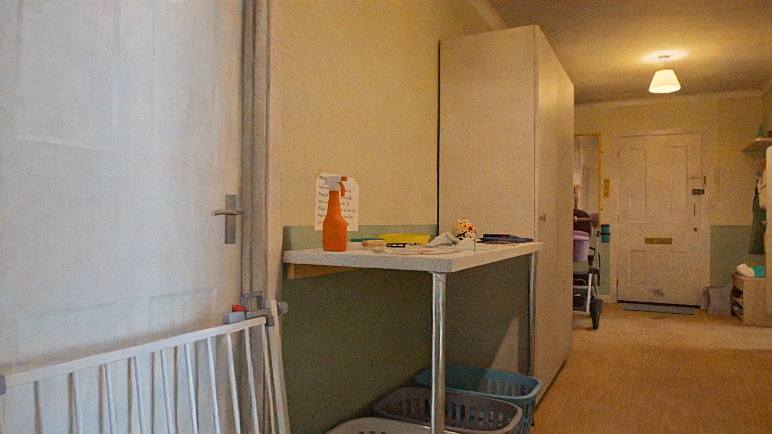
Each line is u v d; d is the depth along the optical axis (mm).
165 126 1355
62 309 1110
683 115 5978
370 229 2170
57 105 1103
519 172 2617
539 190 2601
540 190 2624
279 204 1620
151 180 1311
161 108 1343
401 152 2433
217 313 1514
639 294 6183
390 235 2239
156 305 1332
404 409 2266
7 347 1010
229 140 1554
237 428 1362
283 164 1658
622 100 6239
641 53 4498
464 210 2751
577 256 4771
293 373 1708
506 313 2642
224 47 1532
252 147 1595
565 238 3390
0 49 995
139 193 1280
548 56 2822
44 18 1075
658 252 6092
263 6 1582
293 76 1701
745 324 4923
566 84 3415
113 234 1217
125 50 1241
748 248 5375
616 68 4955
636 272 6206
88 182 1161
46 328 1084
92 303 1171
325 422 1876
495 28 3851
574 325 4924
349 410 2025
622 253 6276
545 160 2744
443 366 1403
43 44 1074
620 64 4826
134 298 1268
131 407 1259
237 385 1587
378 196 2232
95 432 1181
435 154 2811
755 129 5646
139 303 1281
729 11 3556
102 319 1199
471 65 2739
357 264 1504
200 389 1464
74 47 1134
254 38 1598
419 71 2616
